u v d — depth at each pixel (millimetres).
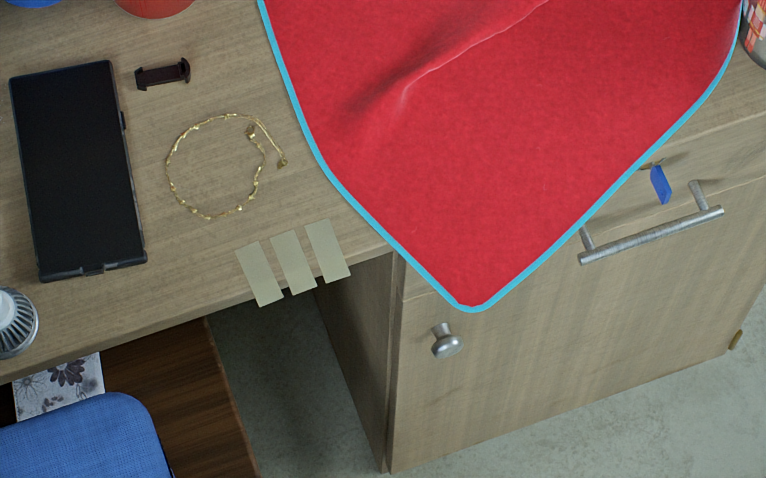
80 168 1295
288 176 1305
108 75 1323
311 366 2041
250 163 1309
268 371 2038
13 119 1319
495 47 1344
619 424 2021
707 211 1436
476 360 1675
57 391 1540
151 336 1576
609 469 2002
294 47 1342
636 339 1808
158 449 1129
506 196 1300
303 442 2008
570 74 1337
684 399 2032
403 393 1685
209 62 1338
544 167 1309
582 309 1652
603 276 1587
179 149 1312
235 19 1352
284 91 1330
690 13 1357
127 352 1570
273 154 1312
